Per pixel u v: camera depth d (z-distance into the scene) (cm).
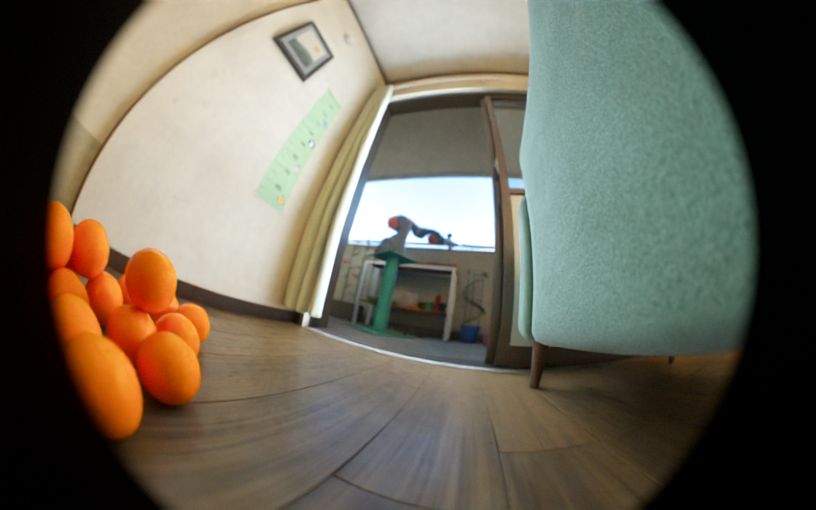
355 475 9.6
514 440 15.7
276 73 62.2
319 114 98.4
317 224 100.1
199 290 47.3
